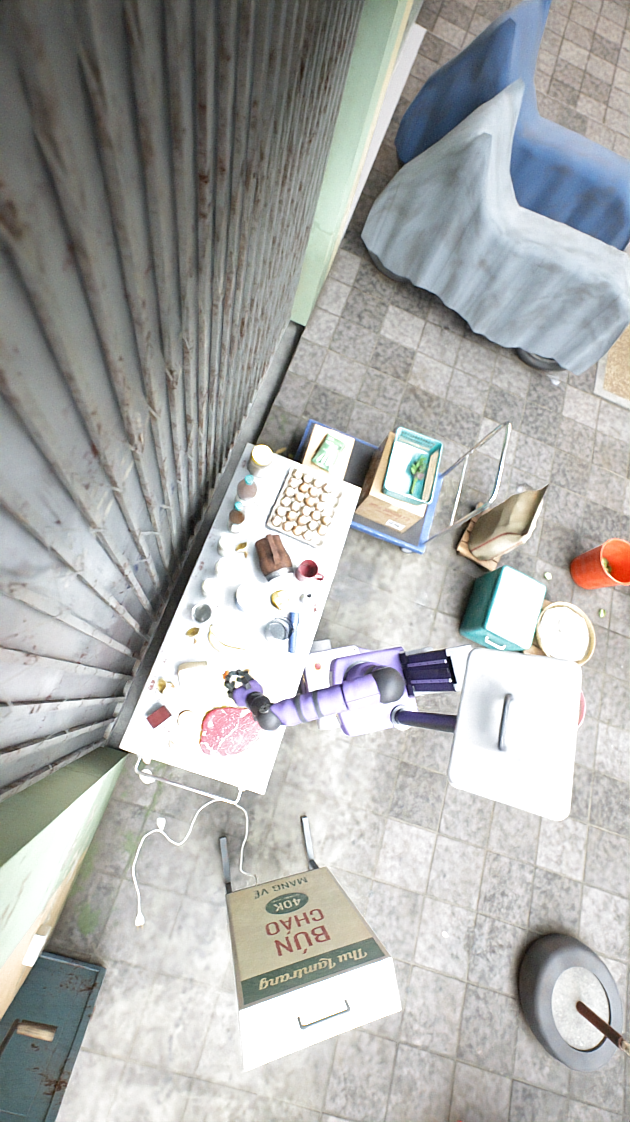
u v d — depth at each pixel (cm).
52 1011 181.3
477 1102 234.5
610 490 351.9
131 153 68.5
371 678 127.2
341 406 321.9
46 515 84.2
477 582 303.7
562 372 372.9
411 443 271.8
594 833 280.9
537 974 242.4
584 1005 239.3
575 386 371.8
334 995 140.1
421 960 244.6
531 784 95.8
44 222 56.0
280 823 247.2
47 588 97.1
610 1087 248.6
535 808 93.8
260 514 208.4
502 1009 246.8
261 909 188.6
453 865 259.7
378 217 324.5
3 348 53.0
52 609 97.2
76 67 49.0
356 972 142.7
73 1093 205.1
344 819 254.3
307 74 142.9
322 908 181.1
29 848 103.8
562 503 339.5
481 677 110.0
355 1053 228.8
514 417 350.9
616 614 324.5
